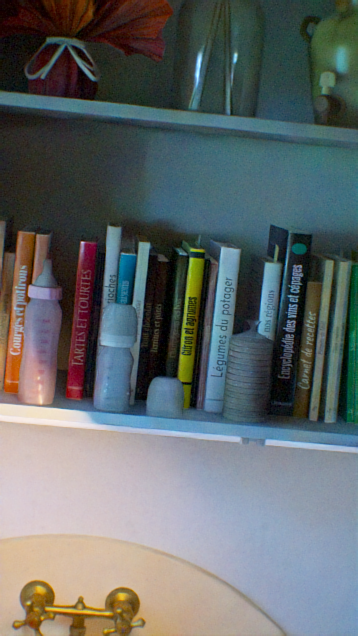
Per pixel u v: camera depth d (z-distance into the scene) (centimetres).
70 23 191.4
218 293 196.0
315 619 232.1
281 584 230.9
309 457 228.3
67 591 225.6
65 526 227.2
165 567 226.1
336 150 221.9
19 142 218.6
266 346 191.8
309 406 200.8
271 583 230.7
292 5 218.4
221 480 227.9
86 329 195.4
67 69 193.8
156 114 184.1
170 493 227.6
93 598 226.0
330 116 194.8
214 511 228.5
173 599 226.9
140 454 226.4
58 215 220.5
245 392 191.7
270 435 190.5
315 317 198.8
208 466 227.4
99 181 220.2
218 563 229.7
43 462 225.6
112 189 220.5
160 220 221.6
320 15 218.9
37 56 197.4
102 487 226.8
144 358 199.8
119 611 213.9
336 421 201.1
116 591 225.4
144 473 226.9
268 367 193.2
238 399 192.2
